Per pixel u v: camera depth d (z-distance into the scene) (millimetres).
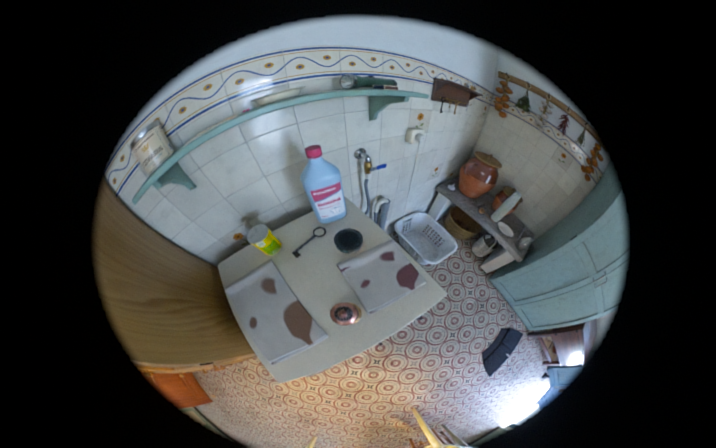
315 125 367
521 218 980
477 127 740
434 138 678
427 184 1099
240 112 206
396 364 913
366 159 540
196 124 149
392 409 641
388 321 391
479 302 1128
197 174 263
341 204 504
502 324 977
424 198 1285
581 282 309
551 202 633
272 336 358
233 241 542
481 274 1265
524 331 873
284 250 511
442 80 283
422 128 576
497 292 1154
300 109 294
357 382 831
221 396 483
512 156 733
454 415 461
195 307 289
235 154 303
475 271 1285
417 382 799
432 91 371
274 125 299
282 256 500
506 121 546
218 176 318
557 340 416
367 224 557
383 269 467
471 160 870
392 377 847
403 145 630
